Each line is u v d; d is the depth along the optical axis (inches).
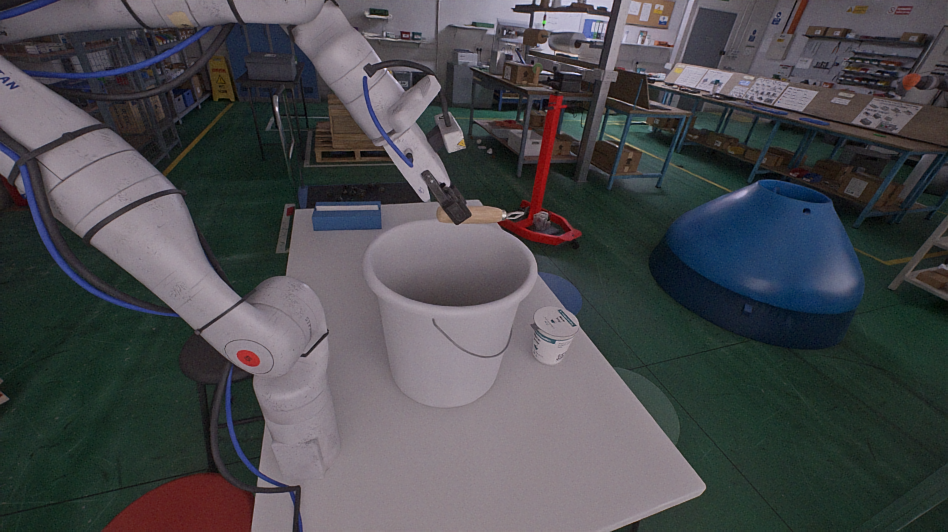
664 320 85.83
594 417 28.42
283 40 220.54
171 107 179.11
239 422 47.58
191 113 198.30
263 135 176.49
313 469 22.28
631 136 244.62
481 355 24.78
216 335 15.73
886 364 79.73
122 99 15.09
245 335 15.70
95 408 55.73
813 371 76.04
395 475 23.54
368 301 37.45
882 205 148.56
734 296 82.61
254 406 58.52
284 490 20.92
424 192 20.37
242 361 16.41
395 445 25.19
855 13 281.85
